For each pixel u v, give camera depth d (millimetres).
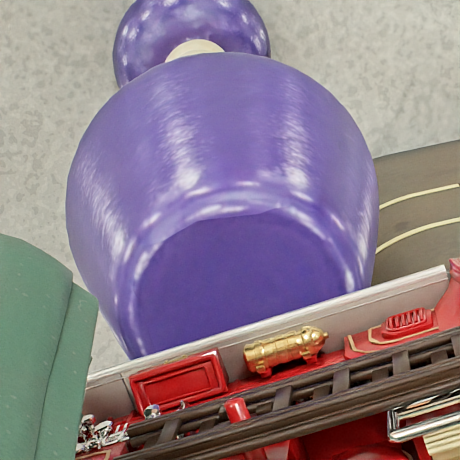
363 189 132
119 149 124
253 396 83
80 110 262
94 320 82
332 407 77
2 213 267
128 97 133
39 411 65
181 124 121
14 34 249
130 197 115
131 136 125
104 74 260
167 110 125
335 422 76
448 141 292
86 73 258
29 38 251
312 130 128
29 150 262
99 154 128
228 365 103
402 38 277
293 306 116
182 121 122
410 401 76
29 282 77
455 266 99
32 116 259
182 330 114
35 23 250
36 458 62
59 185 268
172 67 135
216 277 112
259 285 114
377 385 77
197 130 120
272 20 266
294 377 84
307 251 114
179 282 111
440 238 226
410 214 242
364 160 140
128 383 103
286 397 81
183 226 109
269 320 102
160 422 83
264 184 112
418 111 286
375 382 78
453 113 289
